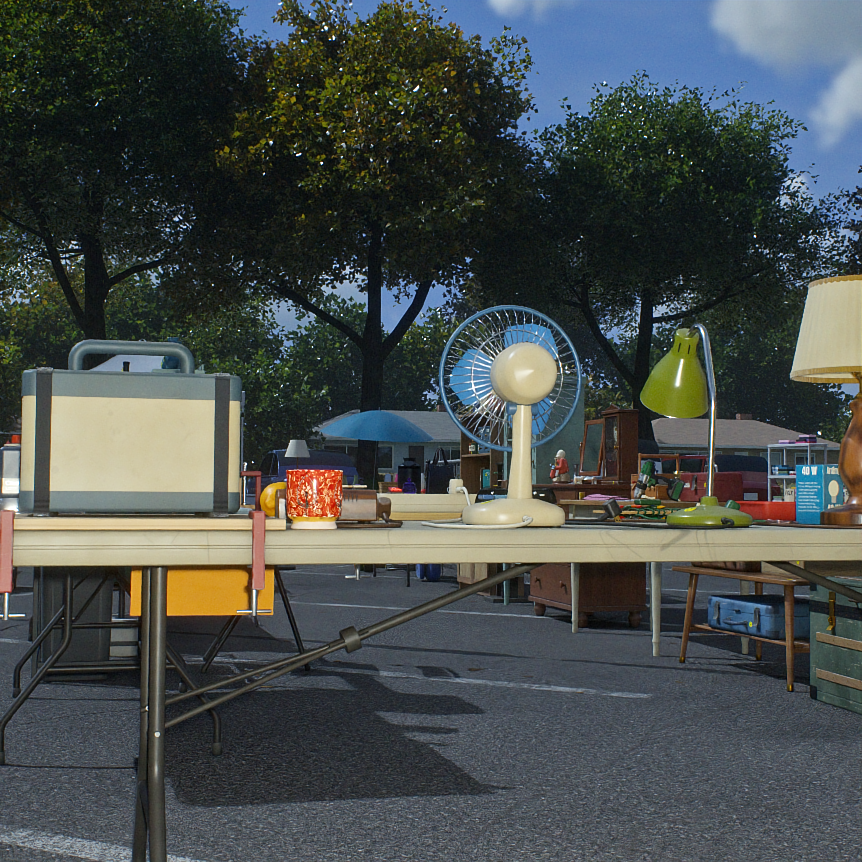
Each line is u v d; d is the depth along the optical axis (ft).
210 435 6.366
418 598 31.367
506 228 132.187
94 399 6.227
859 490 7.480
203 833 9.866
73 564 5.840
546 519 6.734
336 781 11.659
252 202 126.300
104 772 11.946
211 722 14.540
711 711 15.554
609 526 7.171
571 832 9.986
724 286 134.531
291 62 124.995
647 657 20.571
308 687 17.163
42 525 5.806
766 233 128.059
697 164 132.867
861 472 7.435
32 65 121.866
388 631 24.017
